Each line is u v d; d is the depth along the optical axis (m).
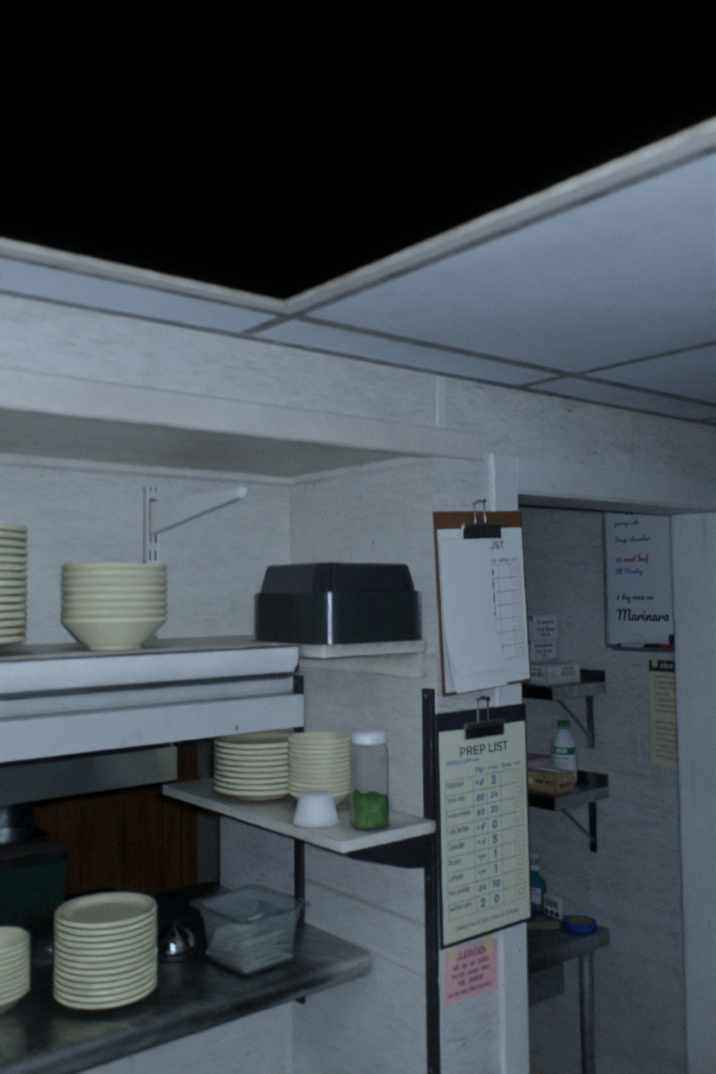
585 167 0.880
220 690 1.870
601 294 1.227
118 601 1.419
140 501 1.800
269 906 2.001
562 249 1.070
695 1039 2.287
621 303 1.265
